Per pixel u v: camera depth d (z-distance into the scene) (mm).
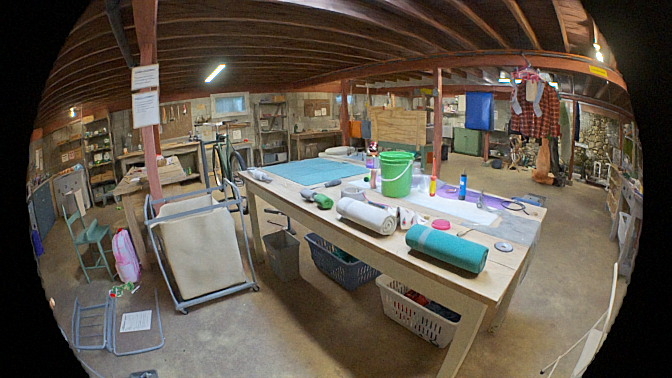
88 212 3265
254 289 1751
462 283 569
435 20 1840
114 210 3408
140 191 1751
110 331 1047
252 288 1805
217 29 1868
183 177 1929
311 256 2099
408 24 2203
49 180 2480
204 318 1434
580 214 2574
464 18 1924
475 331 601
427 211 1047
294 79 5843
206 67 3218
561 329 990
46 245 1766
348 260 2157
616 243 1575
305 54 3323
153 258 1903
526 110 2467
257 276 1962
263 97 5969
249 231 2783
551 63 1884
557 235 2166
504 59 2377
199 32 1775
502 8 1460
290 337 1346
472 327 584
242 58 3166
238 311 1544
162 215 1597
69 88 1636
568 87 3775
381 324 1434
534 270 1692
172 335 1225
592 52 1186
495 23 1841
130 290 1555
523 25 1361
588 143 4372
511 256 647
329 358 1193
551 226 2398
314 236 2130
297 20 1925
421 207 1094
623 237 1250
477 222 903
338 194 1312
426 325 1315
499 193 3734
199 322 1389
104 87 2515
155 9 888
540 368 793
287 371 1097
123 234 1633
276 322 1468
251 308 1585
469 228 866
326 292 1776
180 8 1311
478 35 2345
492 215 954
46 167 2686
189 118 4963
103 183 3945
